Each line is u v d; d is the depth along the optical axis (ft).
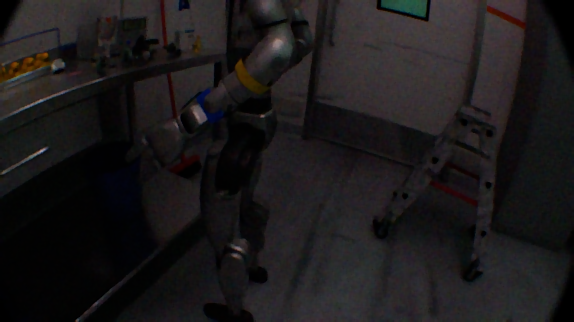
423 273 4.123
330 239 4.786
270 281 3.869
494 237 4.967
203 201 2.299
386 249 4.635
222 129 3.819
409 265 4.294
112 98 4.425
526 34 4.137
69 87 1.586
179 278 3.668
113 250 2.977
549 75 3.369
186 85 6.293
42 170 1.492
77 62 2.760
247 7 1.494
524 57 4.368
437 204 6.041
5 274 1.976
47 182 3.421
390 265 4.293
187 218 3.758
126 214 3.444
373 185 6.541
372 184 6.578
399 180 6.891
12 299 1.758
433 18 5.823
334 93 7.907
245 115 2.225
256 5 1.453
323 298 3.669
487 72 5.379
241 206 3.243
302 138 8.470
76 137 1.753
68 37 3.088
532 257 4.261
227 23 1.847
